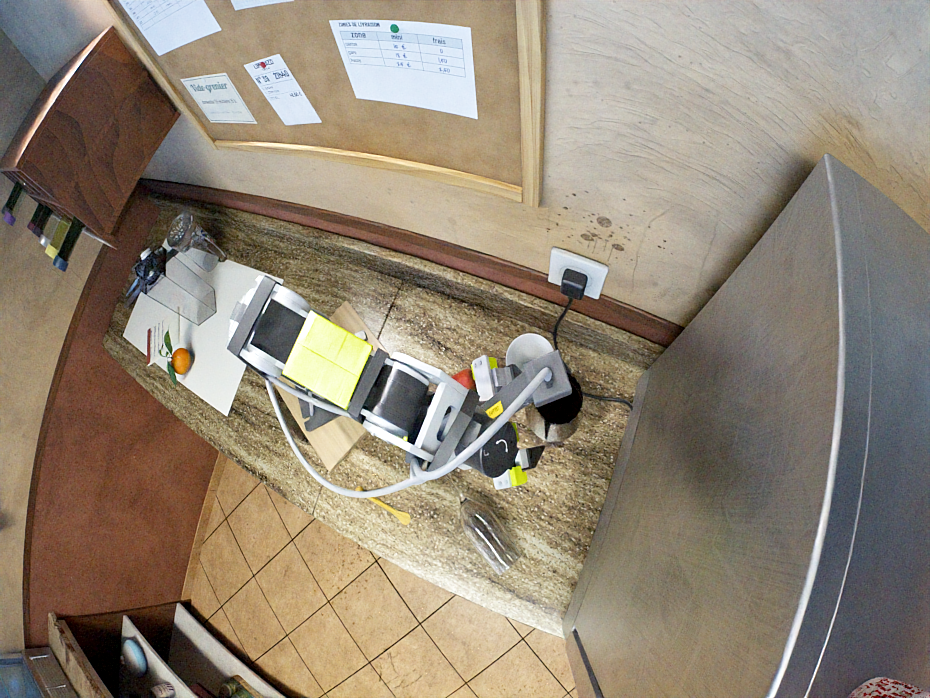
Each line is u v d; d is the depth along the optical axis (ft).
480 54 0.922
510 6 0.750
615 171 1.202
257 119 1.493
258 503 5.385
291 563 5.118
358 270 2.722
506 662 4.545
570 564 2.120
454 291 2.480
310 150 1.596
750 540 0.610
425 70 1.031
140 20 0.872
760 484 0.643
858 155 0.630
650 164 1.103
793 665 0.372
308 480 2.388
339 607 4.911
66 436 2.631
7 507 1.781
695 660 0.616
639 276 1.681
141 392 3.691
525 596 2.101
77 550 2.803
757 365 0.799
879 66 0.402
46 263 2.035
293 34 0.982
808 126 0.676
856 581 0.383
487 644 4.633
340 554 5.099
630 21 0.708
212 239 2.818
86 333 2.731
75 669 2.015
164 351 2.760
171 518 4.525
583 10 0.733
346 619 4.861
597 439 2.279
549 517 2.199
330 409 1.426
